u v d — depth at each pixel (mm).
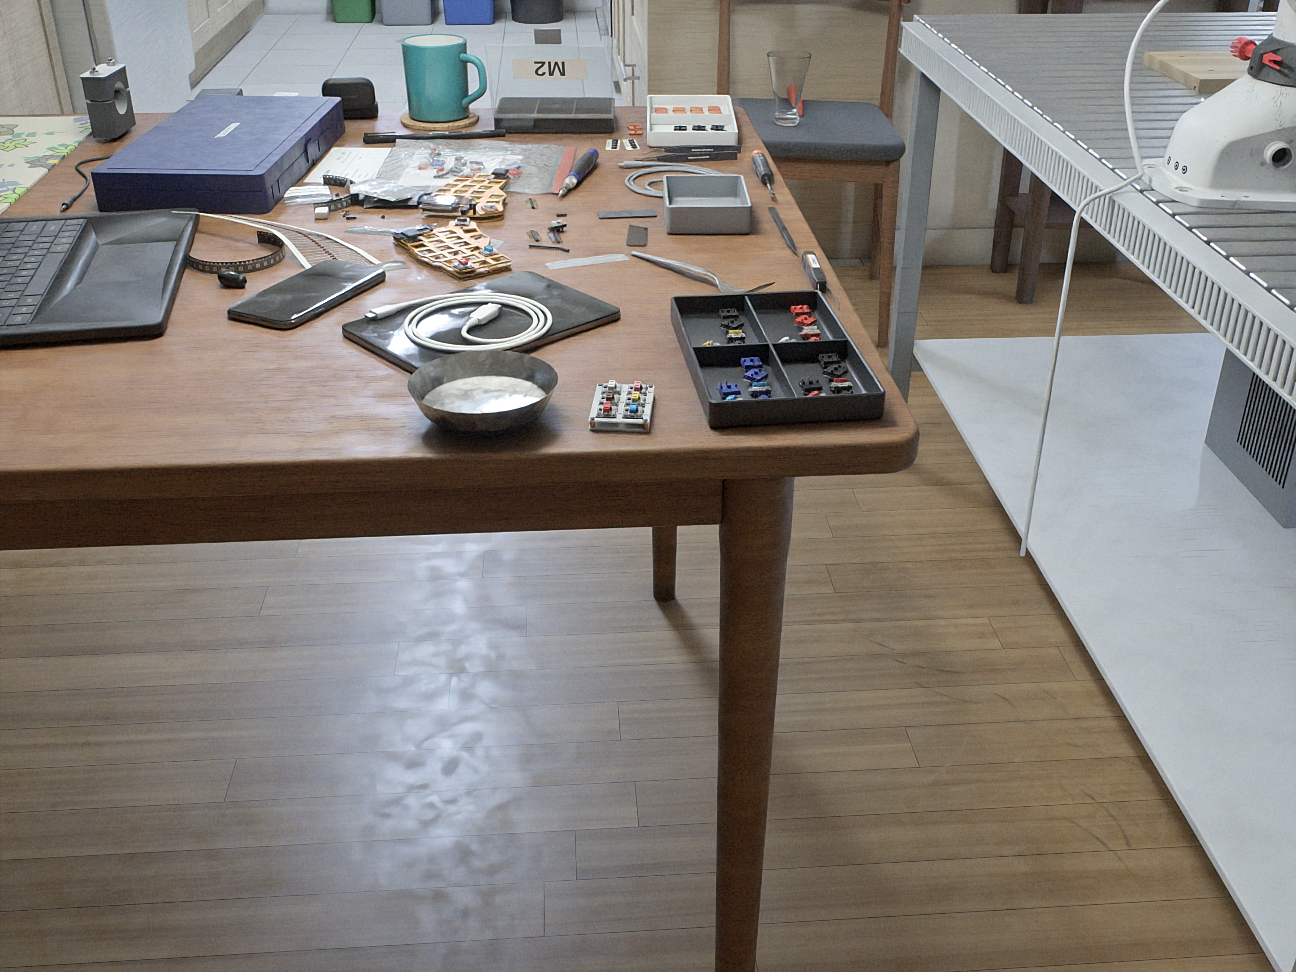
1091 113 1596
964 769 1756
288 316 1118
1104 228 1342
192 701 1871
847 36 3201
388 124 1707
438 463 922
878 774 1747
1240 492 1939
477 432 941
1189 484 1960
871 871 1597
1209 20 2124
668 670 1939
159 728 1820
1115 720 1845
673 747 1791
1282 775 1409
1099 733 1821
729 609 1073
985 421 2137
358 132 1672
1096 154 1432
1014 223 3411
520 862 1607
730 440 943
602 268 1247
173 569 2168
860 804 1697
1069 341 2424
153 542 1008
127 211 1350
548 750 1785
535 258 1270
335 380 1027
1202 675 1559
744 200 1368
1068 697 1889
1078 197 1405
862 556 2213
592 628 2030
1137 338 2438
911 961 1479
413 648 1983
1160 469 1999
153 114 1746
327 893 1562
